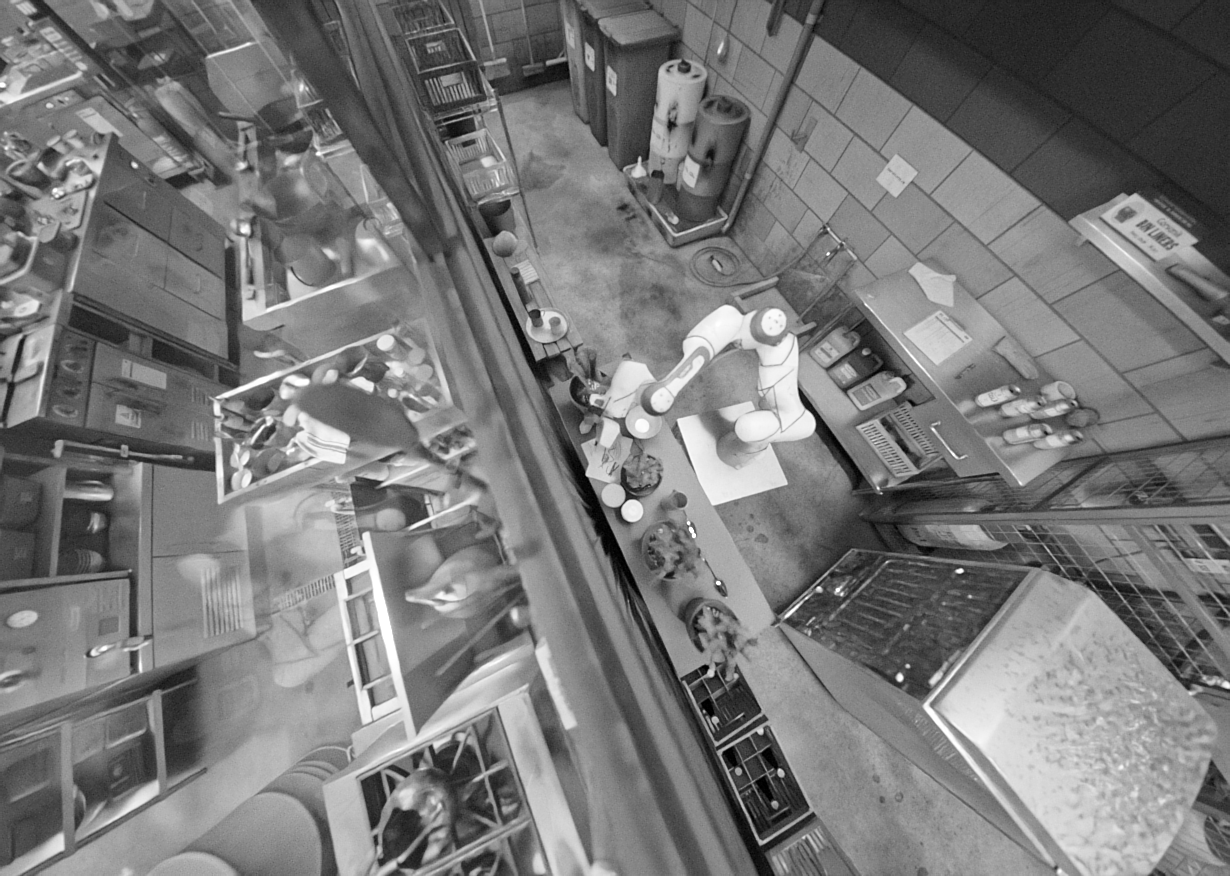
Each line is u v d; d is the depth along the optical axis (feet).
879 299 4.415
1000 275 4.111
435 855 2.058
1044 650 2.652
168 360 6.133
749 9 5.516
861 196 5.261
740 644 2.405
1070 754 2.380
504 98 10.823
